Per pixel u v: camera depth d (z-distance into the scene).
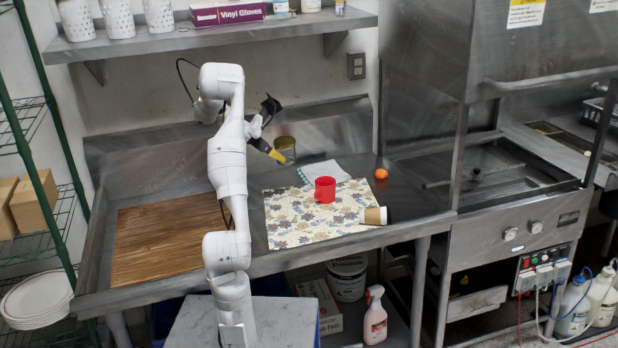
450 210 1.542
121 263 1.490
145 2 1.460
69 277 1.484
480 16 1.272
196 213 1.732
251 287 1.787
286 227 1.620
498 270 1.983
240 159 1.083
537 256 1.860
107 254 1.539
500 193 1.909
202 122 1.435
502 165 2.085
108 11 1.469
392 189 1.822
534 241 1.798
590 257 2.695
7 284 1.900
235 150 1.078
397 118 2.077
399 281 2.595
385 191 1.812
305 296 2.031
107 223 1.706
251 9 1.590
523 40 1.351
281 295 1.724
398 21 1.682
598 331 2.193
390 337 1.938
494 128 2.241
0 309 1.636
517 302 2.411
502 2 1.274
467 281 2.015
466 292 1.965
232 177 1.059
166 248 1.549
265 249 1.522
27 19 1.509
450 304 1.818
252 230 1.621
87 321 1.575
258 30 1.493
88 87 1.697
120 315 1.361
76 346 1.946
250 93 1.896
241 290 1.075
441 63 1.463
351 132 2.056
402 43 1.683
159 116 1.823
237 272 1.111
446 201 1.875
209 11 1.545
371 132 2.088
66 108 1.705
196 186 1.920
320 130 2.003
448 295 1.792
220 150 1.070
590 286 2.036
